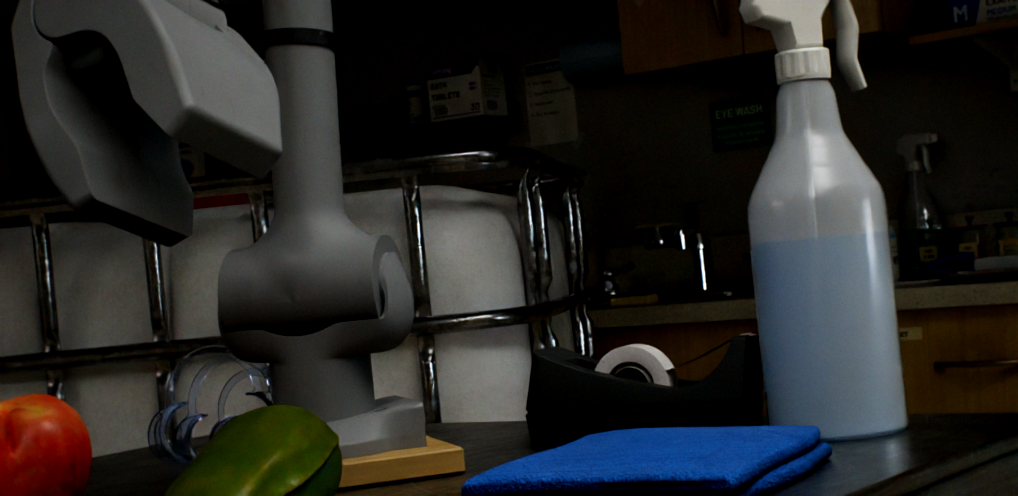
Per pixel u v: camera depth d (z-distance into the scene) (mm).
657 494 786
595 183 4040
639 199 3966
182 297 2328
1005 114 3423
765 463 818
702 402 1058
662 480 780
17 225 2622
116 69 746
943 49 3494
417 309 2262
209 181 2281
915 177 3449
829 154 1008
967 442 943
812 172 1002
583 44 3896
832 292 994
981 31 3189
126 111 775
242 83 736
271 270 1031
